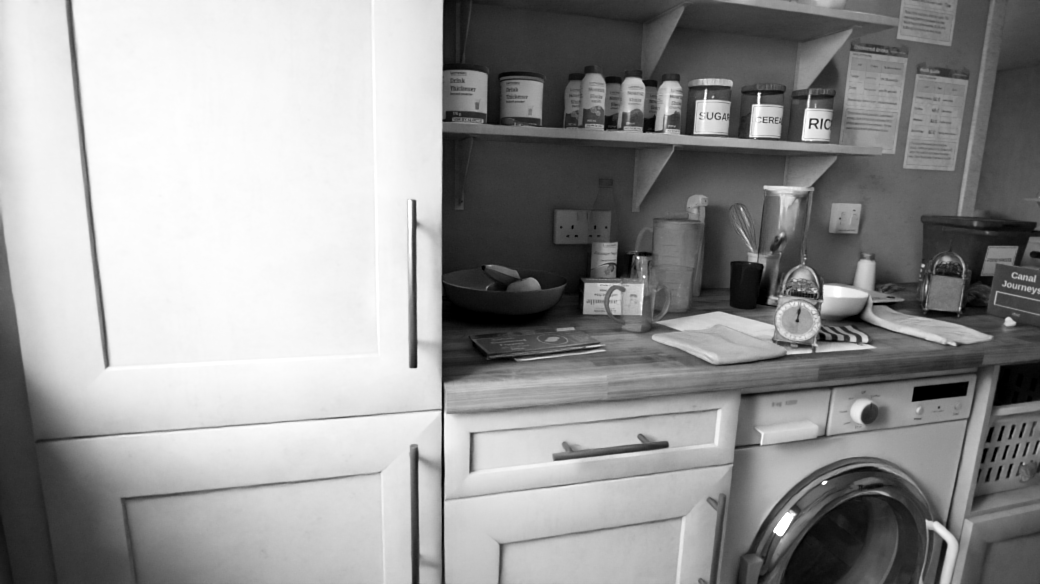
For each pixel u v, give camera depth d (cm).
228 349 71.6
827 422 106.1
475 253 136.7
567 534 90.8
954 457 117.8
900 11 156.1
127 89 63.4
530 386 81.3
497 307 108.6
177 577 75.3
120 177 64.9
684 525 96.2
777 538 103.7
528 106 120.6
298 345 73.9
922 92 163.4
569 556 91.8
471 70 112.1
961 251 153.4
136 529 72.7
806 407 103.4
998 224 148.6
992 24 164.3
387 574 82.8
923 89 163.3
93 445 68.8
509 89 120.3
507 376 83.3
